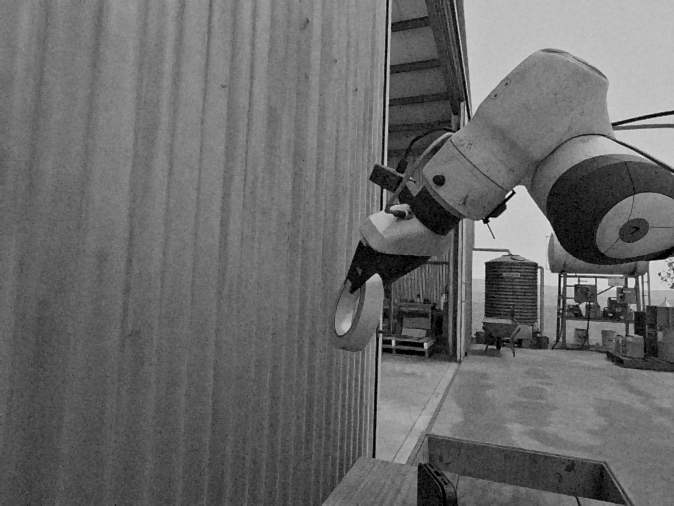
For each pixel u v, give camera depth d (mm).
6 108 479
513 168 427
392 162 12315
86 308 587
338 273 1520
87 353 587
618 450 3299
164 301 727
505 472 1667
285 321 1120
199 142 789
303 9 1225
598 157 374
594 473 1568
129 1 638
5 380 480
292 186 1176
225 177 886
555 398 4832
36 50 509
